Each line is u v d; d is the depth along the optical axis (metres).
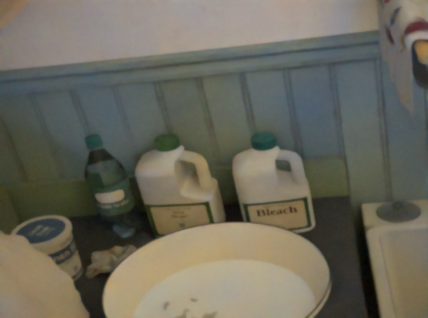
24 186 1.700
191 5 1.445
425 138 1.579
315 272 1.316
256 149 1.469
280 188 1.497
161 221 1.568
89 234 1.667
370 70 1.497
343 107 1.549
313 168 1.616
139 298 1.370
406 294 1.662
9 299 1.131
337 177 1.625
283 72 1.516
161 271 1.414
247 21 1.455
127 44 1.501
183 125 1.601
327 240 1.517
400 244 1.594
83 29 1.490
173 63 1.492
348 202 1.631
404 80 1.092
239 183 1.487
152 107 1.580
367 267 1.792
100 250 1.604
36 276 1.174
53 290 1.197
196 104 1.569
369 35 1.432
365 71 1.499
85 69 1.514
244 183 1.483
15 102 1.598
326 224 1.567
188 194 1.524
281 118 1.574
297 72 1.510
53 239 1.447
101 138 1.635
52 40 1.508
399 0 1.097
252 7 1.438
